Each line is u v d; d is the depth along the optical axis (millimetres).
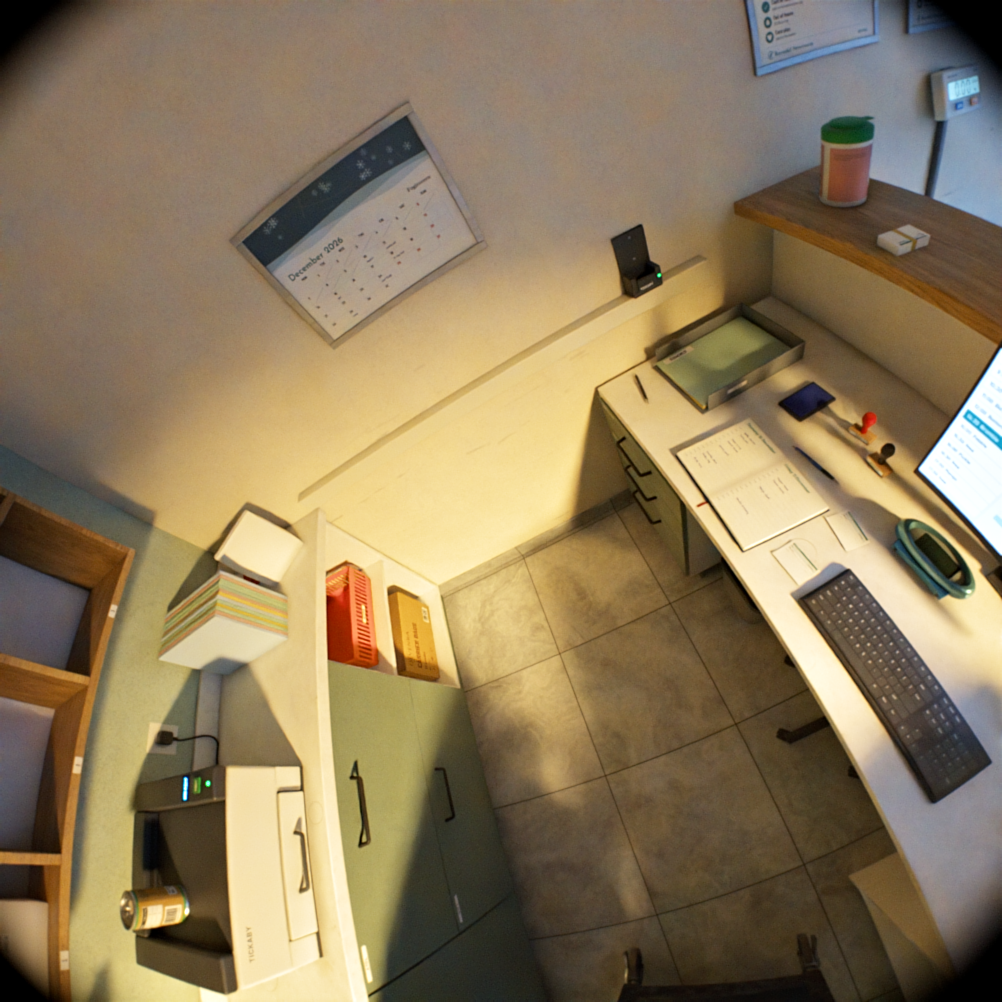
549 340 997
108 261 571
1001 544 385
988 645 446
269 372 875
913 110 620
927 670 476
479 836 1091
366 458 1115
